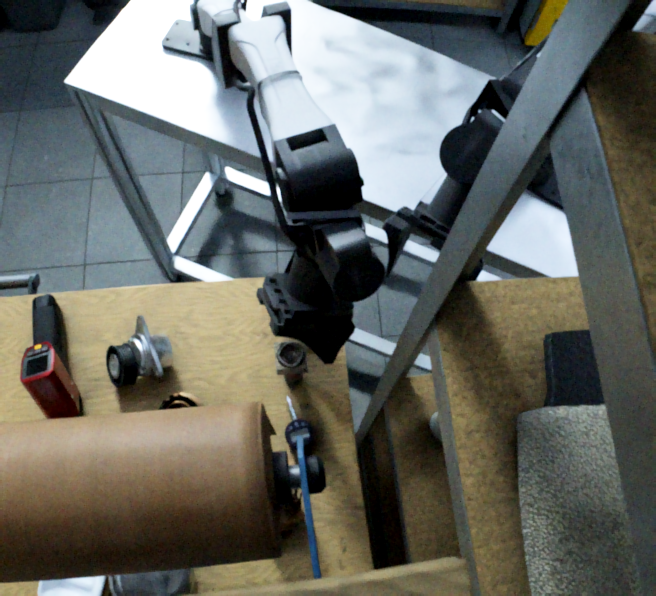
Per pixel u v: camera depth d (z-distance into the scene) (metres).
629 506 0.219
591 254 0.232
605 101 0.223
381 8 2.196
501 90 0.596
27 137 1.599
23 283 0.810
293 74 0.597
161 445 0.320
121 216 1.648
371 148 0.976
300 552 0.790
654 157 0.223
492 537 0.455
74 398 0.700
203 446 0.327
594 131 0.221
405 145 0.998
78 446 0.304
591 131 0.224
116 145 1.032
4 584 0.632
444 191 0.632
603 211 0.221
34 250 1.524
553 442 0.455
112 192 1.657
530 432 0.458
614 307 0.219
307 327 0.663
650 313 0.201
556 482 0.446
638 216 0.211
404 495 0.786
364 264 0.586
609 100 0.224
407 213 0.670
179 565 0.326
